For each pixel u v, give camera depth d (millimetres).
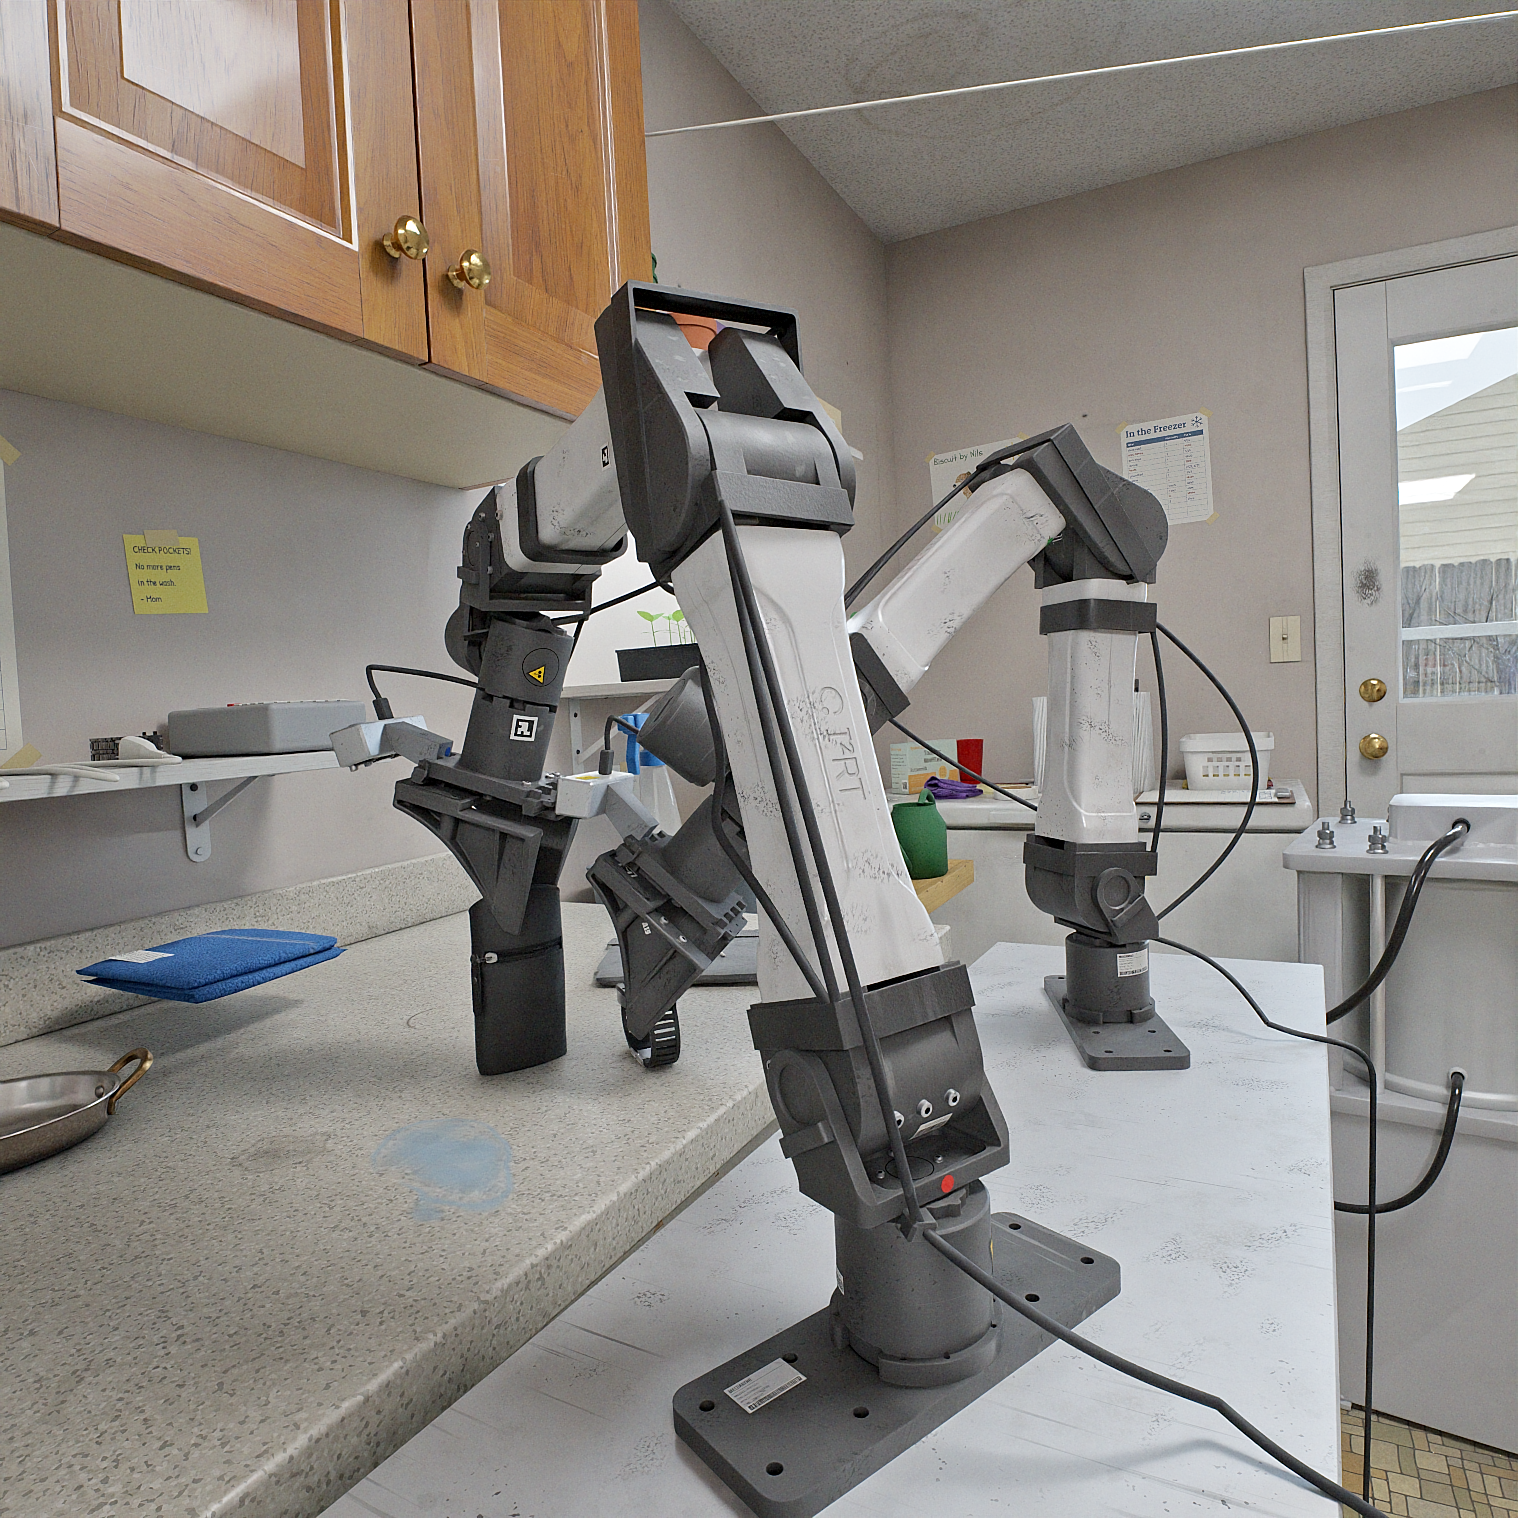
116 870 900
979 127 2255
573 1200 500
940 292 2777
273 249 701
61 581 861
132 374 809
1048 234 2628
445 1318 404
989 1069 682
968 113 2196
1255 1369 366
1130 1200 497
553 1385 381
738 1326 413
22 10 549
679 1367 389
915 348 2825
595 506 530
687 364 428
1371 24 1921
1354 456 2344
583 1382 383
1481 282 2194
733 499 393
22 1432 342
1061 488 676
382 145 791
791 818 359
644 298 444
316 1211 499
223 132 667
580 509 536
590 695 1411
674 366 422
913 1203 350
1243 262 2417
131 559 916
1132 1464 325
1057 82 2092
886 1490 321
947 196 2573
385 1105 636
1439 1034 1350
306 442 1042
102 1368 378
